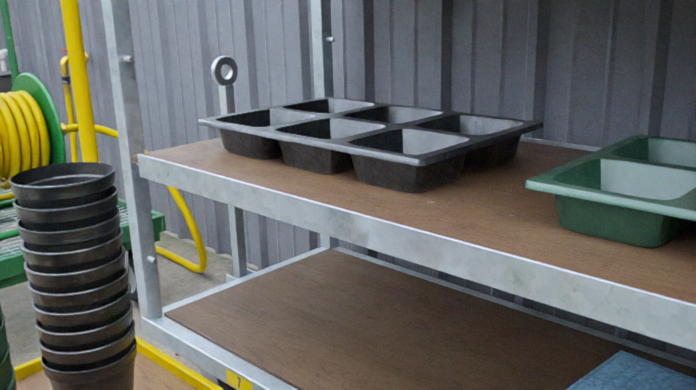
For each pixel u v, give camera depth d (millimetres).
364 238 911
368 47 1651
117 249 924
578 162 916
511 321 1357
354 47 1697
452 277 1643
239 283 1570
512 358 1222
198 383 1066
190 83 2232
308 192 1040
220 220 2278
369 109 1371
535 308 1499
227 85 1508
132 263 1904
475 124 1270
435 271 1651
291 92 1898
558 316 1461
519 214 914
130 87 1291
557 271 718
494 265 773
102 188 884
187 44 2194
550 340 1281
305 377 1180
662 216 759
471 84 1480
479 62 1458
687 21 1158
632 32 1224
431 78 1555
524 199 978
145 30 2350
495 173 1118
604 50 1267
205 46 2116
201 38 2108
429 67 1552
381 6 1609
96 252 889
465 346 1268
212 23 2078
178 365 1107
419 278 1570
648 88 1208
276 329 1351
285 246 2074
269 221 2102
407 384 1151
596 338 1284
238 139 1267
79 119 1093
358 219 910
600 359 1211
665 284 691
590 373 1161
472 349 1256
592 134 1319
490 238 830
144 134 2513
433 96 1562
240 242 1611
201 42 2111
